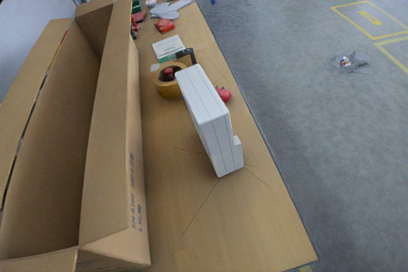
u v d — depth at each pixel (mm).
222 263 363
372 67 1581
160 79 625
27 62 472
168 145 527
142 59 769
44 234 331
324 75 1611
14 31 669
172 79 613
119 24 498
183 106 595
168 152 515
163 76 635
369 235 968
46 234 335
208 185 449
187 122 559
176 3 993
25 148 346
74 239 399
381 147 1207
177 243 394
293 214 389
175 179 471
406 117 1285
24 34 727
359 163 1180
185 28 845
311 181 1175
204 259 371
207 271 359
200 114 320
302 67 1700
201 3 2710
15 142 336
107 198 235
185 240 395
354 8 2112
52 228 353
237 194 428
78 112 550
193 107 330
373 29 1857
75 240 400
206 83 357
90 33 696
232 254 368
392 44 1701
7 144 330
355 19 1988
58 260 215
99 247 254
